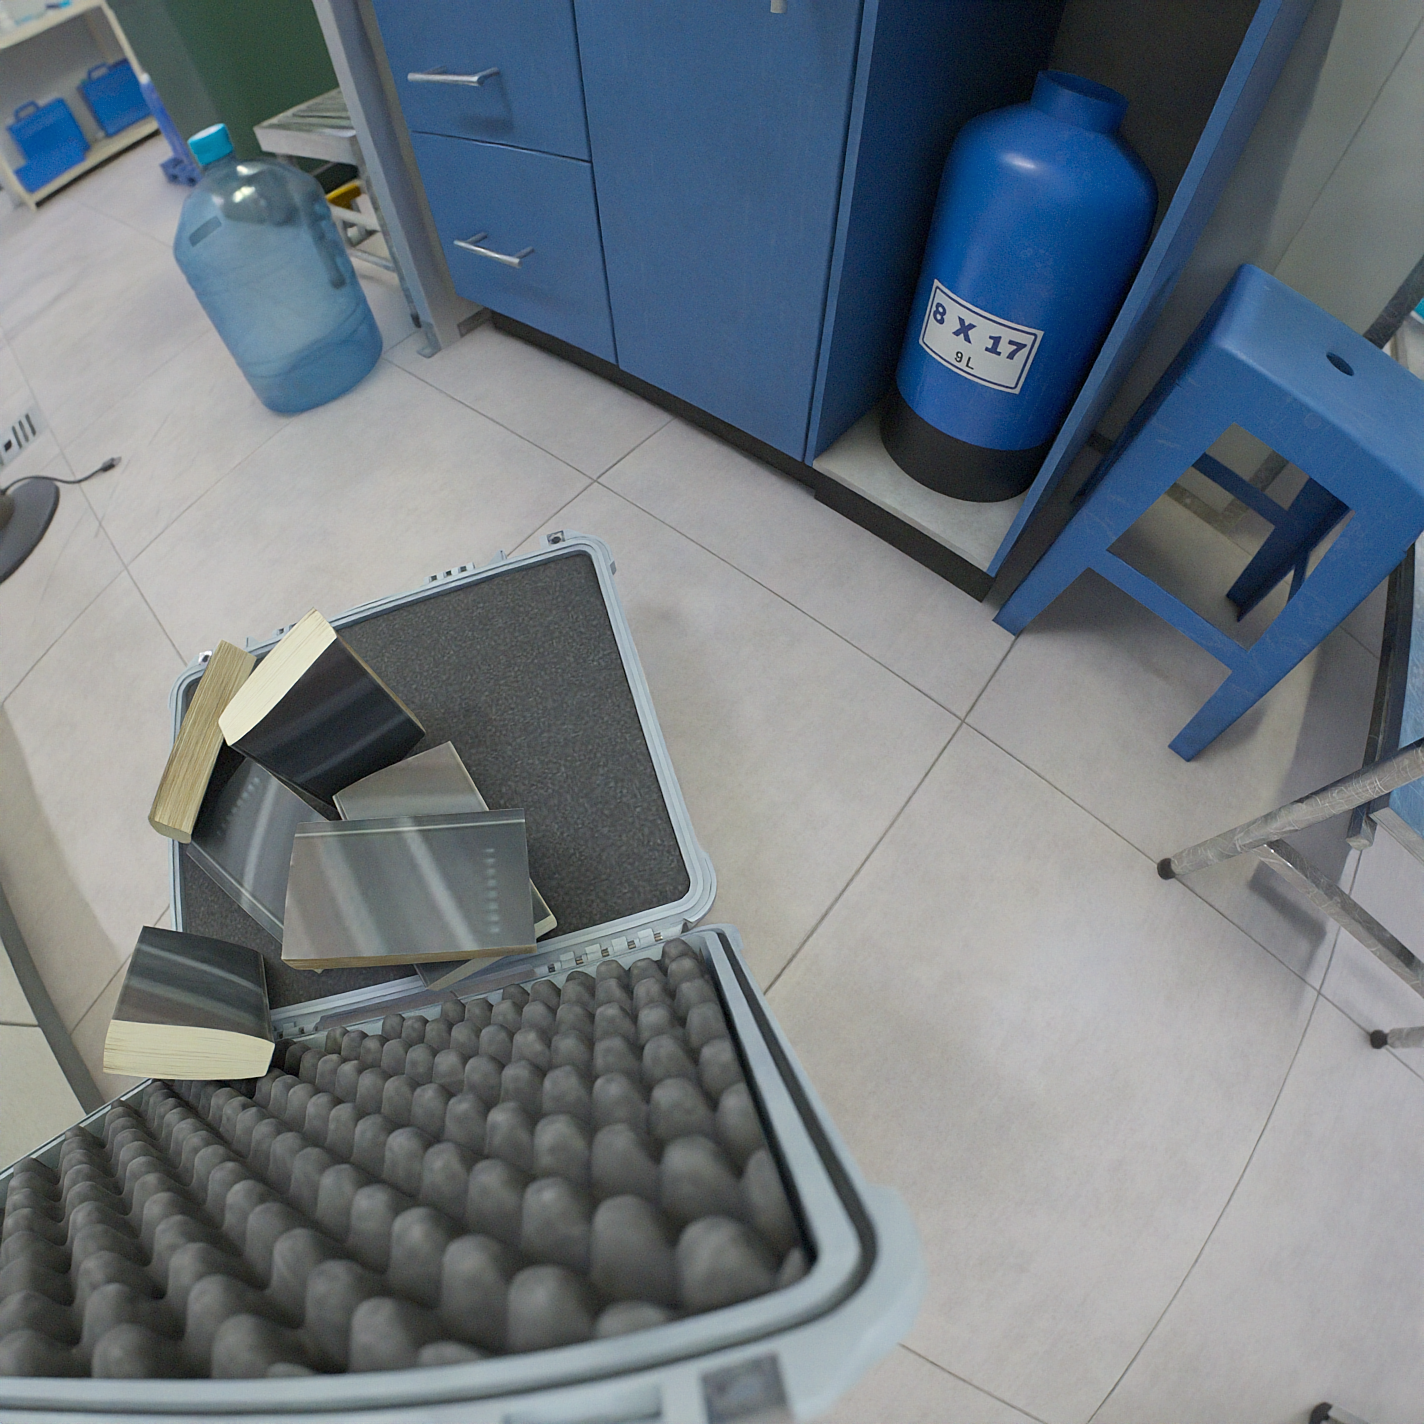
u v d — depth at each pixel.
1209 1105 0.578
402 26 0.534
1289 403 0.407
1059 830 0.714
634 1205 0.173
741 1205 0.184
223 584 0.849
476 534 0.876
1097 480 0.682
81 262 1.482
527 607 0.645
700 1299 0.140
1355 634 0.842
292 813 0.511
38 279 1.483
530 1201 0.186
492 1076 0.319
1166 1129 0.571
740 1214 0.184
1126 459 0.551
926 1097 0.599
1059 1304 0.499
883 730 0.763
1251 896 0.676
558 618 0.640
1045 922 0.671
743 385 0.752
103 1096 0.550
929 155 0.517
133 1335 0.116
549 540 0.671
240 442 0.980
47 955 0.612
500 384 1.012
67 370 1.161
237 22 0.880
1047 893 0.684
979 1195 0.555
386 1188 0.205
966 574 0.816
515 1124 0.252
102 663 0.793
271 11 0.919
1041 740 0.759
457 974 0.457
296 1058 0.403
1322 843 0.701
